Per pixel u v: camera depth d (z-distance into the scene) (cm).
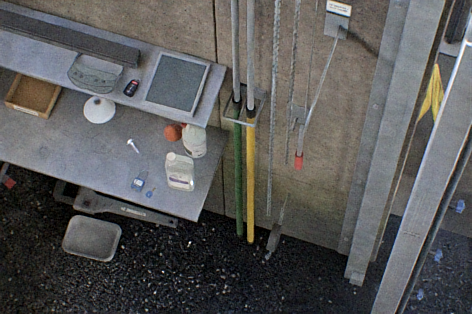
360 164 400.7
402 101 330.4
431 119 513.3
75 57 368.4
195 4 341.3
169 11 350.3
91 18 371.6
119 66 369.4
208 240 488.8
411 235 330.3
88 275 482.4
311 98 370.0
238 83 365.7
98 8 363.9
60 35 369.0
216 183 463.1
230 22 343.9
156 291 479.0
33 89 421.4
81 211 495.3
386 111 338.9
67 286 480.4
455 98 252.9
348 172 411.2
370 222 418.5
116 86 366.1
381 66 336.3
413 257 345.1
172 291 478.9
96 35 374.6
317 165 414.7
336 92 360.8
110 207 492.4
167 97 362.4
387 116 341.5
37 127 414.8
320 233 473.9
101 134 413.3
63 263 484.9
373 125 371.2
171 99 362.1
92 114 411.8
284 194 449.5
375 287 478.8
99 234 490.1
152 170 406.8
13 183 489.2
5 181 488.6
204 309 475.3
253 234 480.3
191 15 348.0
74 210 495.5
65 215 494.5
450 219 492.0
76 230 491.0
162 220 490.3
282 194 450.2
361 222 421.4
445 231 489.5
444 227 490.4
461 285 478.8
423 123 512.4
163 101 361.8
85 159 409.0
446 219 492.0
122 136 412.9
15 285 480.8
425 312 473.8
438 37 313.3
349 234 462.8
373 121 368.8
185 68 367.0
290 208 460.4
